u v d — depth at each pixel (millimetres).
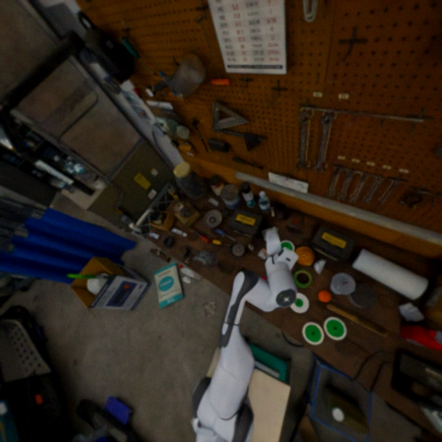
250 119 866
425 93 484
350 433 1164
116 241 2489
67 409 2164
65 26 1033
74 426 2068
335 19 458
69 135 1267
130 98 1313
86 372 2279
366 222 1050
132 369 2142
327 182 946
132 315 2415
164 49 792
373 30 441
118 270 2131
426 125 539
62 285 2964
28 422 1587
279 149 929
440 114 503
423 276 1001
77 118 1238
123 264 2664
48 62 988
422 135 564
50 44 1057
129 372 2138
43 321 2779
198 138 1236
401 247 1073
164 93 1034
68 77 1161
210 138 1143
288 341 1818
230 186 1442
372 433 1446
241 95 782
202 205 1620
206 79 808
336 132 699
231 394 570
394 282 955
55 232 2034
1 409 1549
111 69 943
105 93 1447
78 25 973
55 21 1050
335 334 997
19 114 1128
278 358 1651
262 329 1940
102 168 1502
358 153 723
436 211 756
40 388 1837
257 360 1624
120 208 1726
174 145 1449
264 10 499
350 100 587
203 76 730
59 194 4060
